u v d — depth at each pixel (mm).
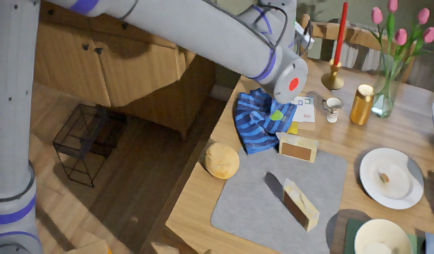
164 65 1816
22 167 687
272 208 1005
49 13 1887
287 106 1255
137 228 1845
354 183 1044
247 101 1268
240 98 1278
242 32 669
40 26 2044
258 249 930
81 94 2287
